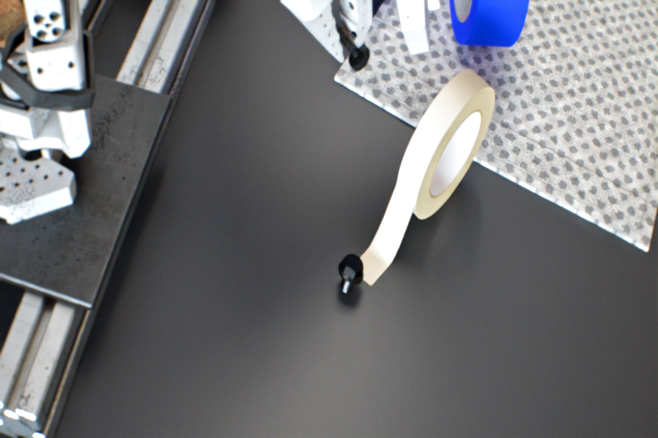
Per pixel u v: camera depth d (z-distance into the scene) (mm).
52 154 543
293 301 594
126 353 550
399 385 577
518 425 578
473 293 625
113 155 569
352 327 592
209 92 674
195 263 594
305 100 688
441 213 657
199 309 576
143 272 582
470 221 658
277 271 603
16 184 527
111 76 664
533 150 702
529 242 659
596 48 783
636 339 632
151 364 550
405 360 587
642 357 625
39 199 526
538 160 698
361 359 581
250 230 616
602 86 759
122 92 598
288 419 549
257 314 583
